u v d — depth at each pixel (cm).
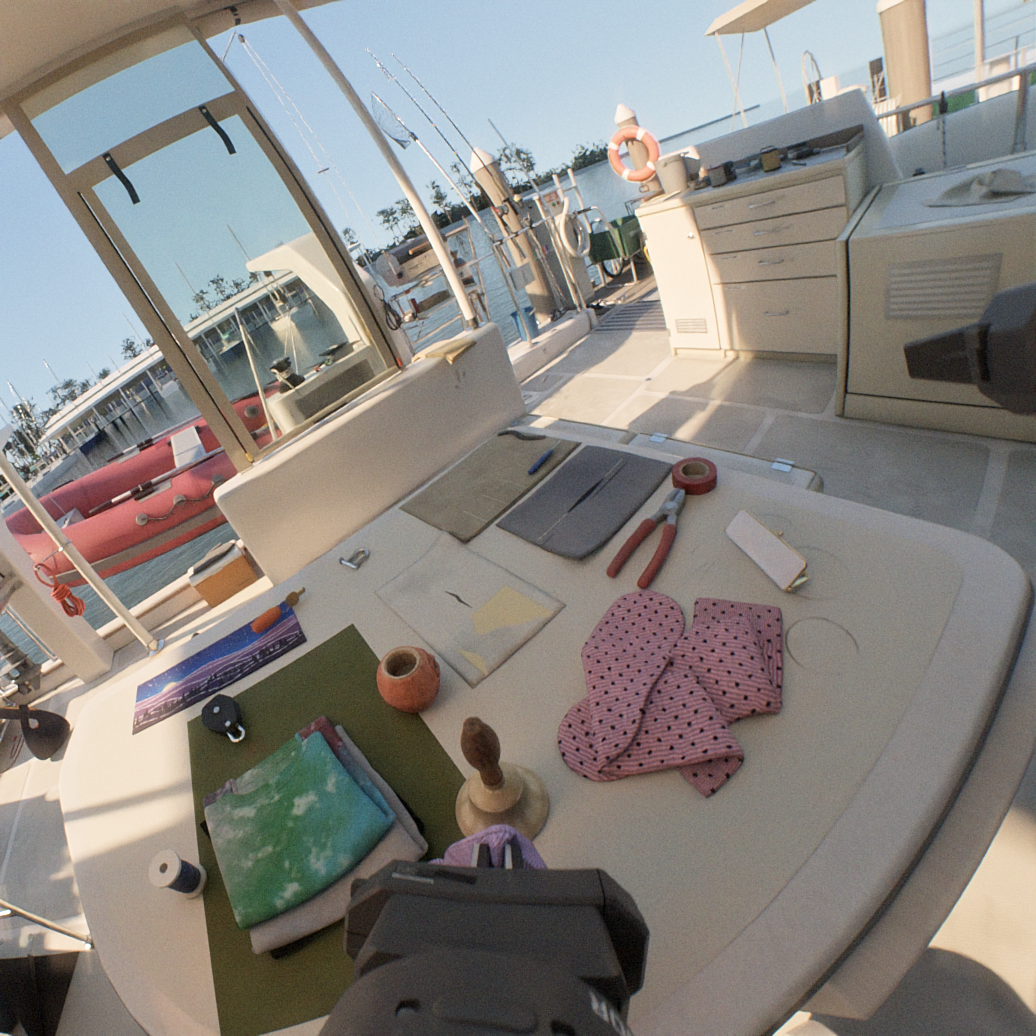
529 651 37.3
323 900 26.0
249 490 116.4
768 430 89.7
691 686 21.8
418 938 8.8
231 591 226.3
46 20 61.5
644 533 36.9
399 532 69.7
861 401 59.0
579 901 8.3
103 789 52.6
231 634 71.3
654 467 43.3
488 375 120.1
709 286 118.8
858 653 13.3
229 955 25.3
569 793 23.8
